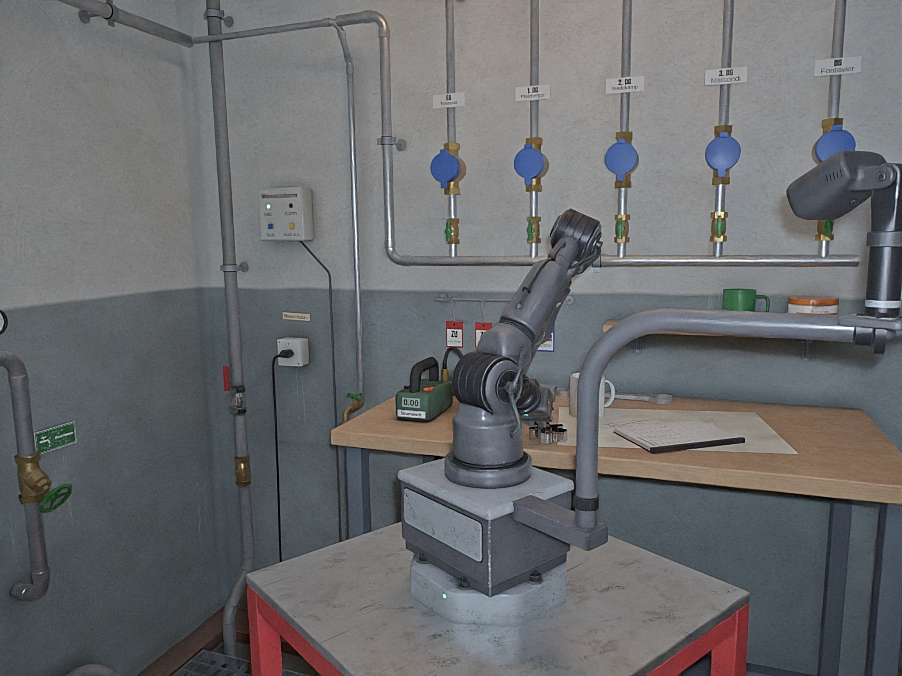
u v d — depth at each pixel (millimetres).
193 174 2207
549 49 1774
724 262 1607
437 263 1861
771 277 1673
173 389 2166
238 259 2210
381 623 931
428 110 1914
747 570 1797
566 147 1797
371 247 2039
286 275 2156
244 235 2188
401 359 2061
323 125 2034
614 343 768
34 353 1707
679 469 1266
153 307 2073
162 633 2164
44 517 1754
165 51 2079
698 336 1753
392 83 1940
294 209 2039
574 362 1876
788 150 1619
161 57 2064
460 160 1793
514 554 916
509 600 914
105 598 1946
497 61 1827
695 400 1741
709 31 1638
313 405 2194
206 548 2346
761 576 1787
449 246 1847
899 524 1179
